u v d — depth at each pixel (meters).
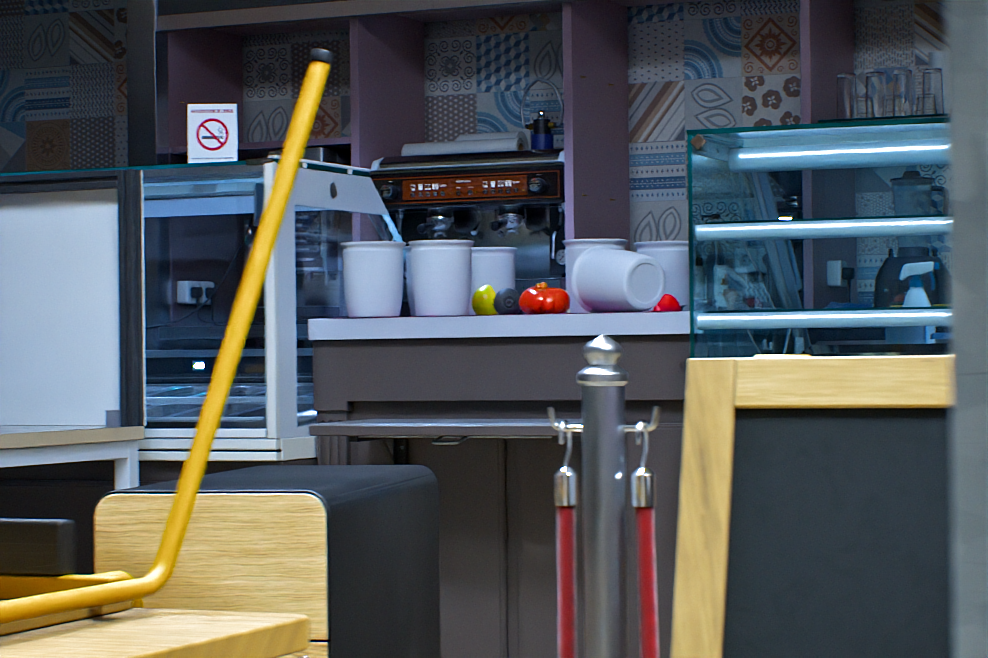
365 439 5.283
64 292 5.401
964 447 0.544
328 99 8.403
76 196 5.388
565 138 7.485
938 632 1.952
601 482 2.760
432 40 8.238
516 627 5.381
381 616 3.454
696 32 7.845
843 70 7.510
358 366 5.508
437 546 3.854
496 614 5.383
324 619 3.163
